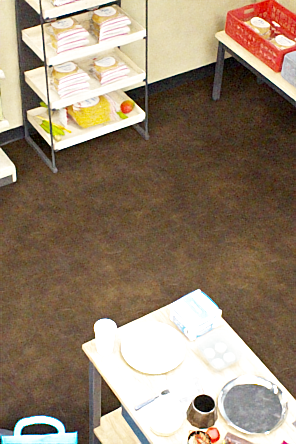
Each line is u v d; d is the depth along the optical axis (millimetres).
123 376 3456
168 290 4884
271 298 4870
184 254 5099
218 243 5178
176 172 5650
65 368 4457
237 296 4871
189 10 5982
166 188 5528
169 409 3347
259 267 5045
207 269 5017
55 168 5584
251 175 5658
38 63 5523
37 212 5315
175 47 6132
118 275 4953
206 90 6354
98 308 4765
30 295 4815
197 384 3426
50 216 5293
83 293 4842
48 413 4252
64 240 5145
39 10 4925
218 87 6181
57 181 5536
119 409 4026
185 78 6385
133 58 5973
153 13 5816
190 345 3585
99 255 5065
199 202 5442
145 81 5608
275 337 4664
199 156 5782
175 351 3527
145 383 3435
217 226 5287
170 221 5303
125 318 4720
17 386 4363
